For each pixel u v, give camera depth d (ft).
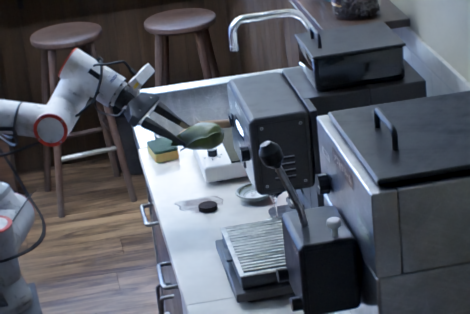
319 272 6.757
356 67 9.472
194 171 11.699
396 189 6.332
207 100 13.831
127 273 16.782
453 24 9.123
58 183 18.437
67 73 10.475
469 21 8.767
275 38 16.031
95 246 17.601
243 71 19.101
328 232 6.822
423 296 6.523
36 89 19.906
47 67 18.648
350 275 6.792
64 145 20.271
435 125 6.909
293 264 6.935
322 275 6.766
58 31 18.414
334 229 6.752
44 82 18.730
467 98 7.224
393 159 6.553
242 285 9.358
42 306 16.186
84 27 18.449
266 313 9.231
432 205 6.364
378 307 6.517
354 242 6.742
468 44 8.867
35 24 19.573
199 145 10.356
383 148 6.695
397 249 6.413
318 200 9.171
